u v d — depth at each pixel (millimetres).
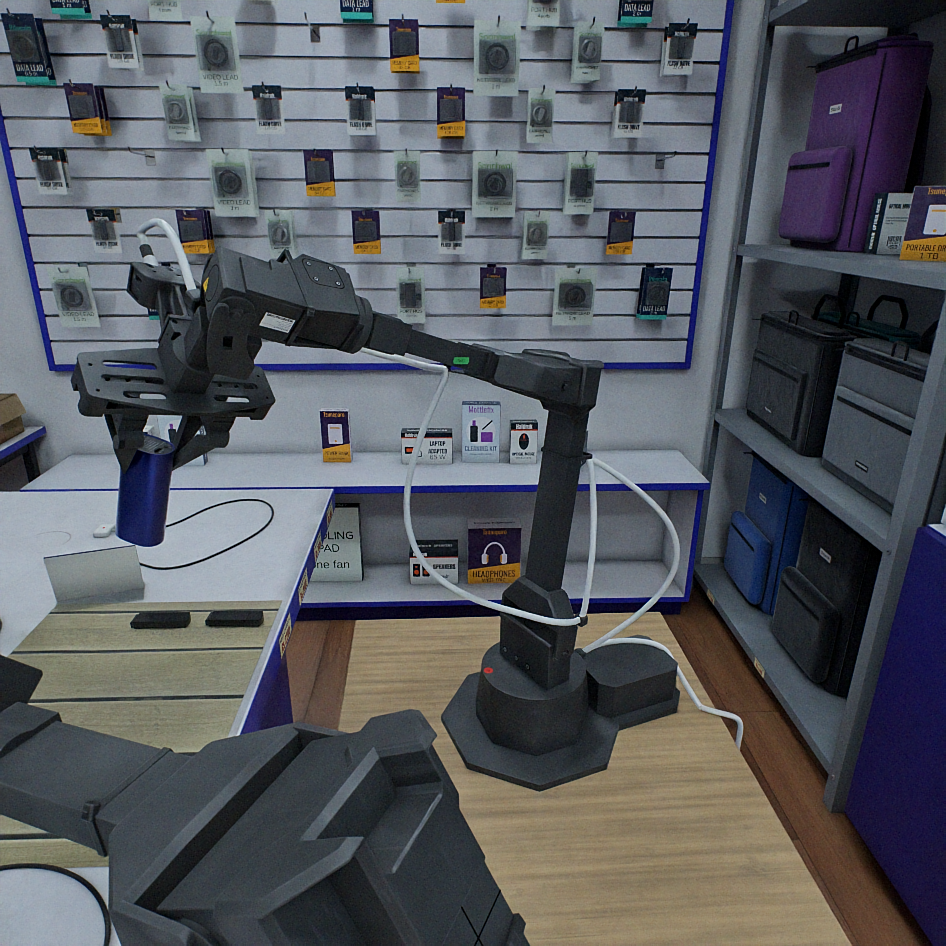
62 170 1873
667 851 684
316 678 1995
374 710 872
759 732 1799
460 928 236
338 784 250
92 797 296
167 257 2048
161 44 1856
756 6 1894
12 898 501
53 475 2098
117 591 887
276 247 1973
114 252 1956
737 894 642
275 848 228
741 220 2032
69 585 858
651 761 794
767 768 1684
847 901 1363
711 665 2060
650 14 1802
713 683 1982
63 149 1881
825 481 1646
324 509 1140
